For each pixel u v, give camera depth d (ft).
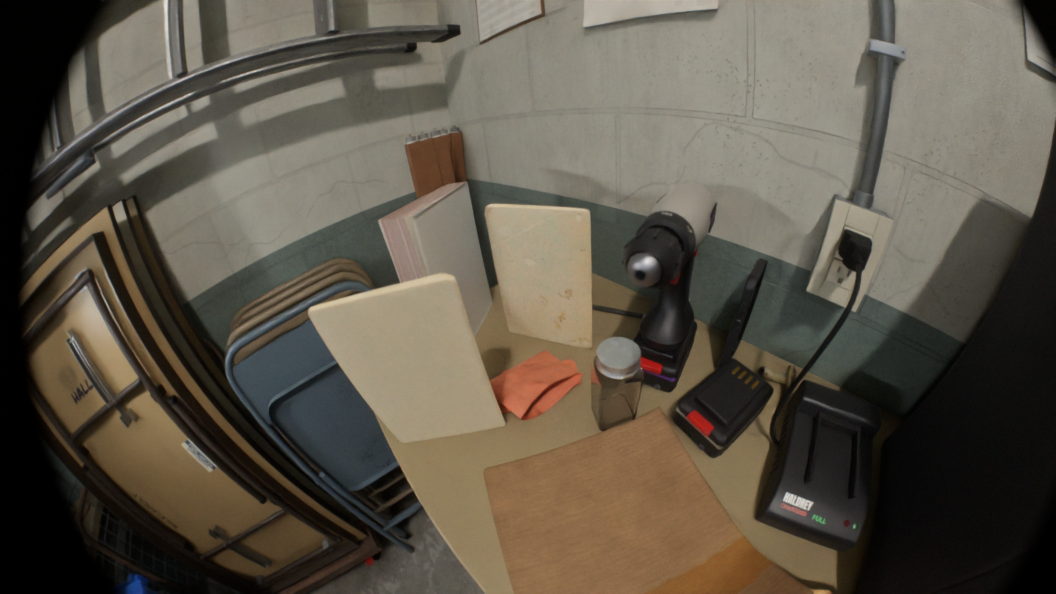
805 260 0.994
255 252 1.646
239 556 1.115
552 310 1.378
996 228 0.293
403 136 2.279
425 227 1.088
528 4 1.289
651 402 1.148
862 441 0.643
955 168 0.377
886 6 0.288
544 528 0.746
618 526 0.735
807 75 0.667
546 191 2.019
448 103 2.420
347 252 2.301
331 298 1.994
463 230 1.396
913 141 0.476
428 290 0.715
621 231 1.705
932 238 0.531
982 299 0.389
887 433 0.731
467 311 1.477
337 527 1.966
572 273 1.223
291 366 1.683
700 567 0.573
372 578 2.112
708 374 1.229
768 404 1.037
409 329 0.757
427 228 1.102
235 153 1.262
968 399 0.293
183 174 0.967
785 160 0.894
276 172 1.584
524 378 1.174
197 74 0.586
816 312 1.027
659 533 0.698
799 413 0.828
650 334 1.141
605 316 1.638
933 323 0.591
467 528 0.752
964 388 0.324
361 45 1.360
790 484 0.632
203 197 1.162
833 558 0.457
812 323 1.058
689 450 0.942
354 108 1.852
